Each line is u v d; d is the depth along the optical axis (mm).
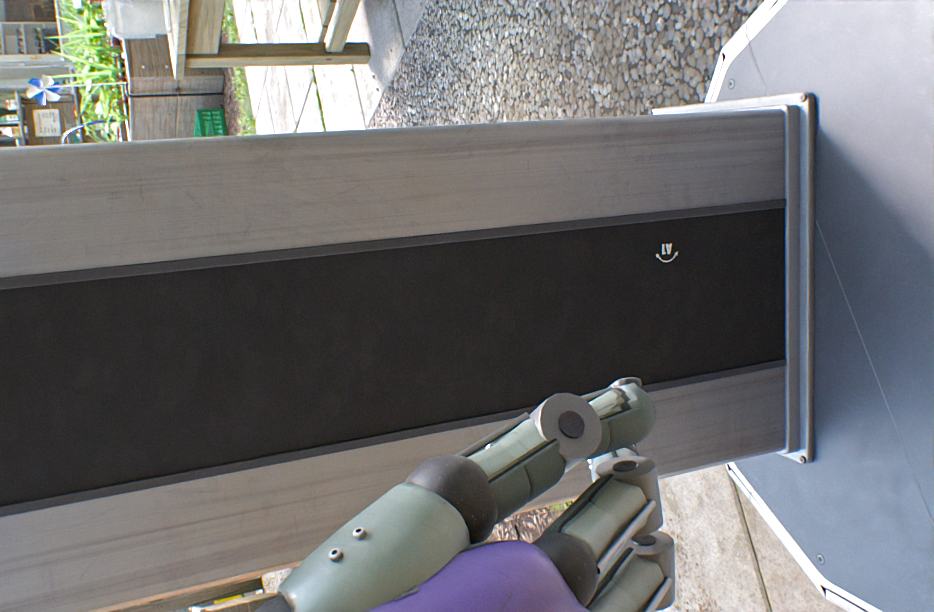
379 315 552
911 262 593
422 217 555
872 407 639
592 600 206
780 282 676
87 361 488
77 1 2109
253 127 4284
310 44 2396
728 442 676
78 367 486
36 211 469
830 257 659
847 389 659
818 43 645
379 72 2397
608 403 223
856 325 643
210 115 5049
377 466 564
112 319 490
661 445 652
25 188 465
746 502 1180
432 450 578
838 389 667
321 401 544
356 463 558
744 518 1196
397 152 543
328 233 533
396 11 2223
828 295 665
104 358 491
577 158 594
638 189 616
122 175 483
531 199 584
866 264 629
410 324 561
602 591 211
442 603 170
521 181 579
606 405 223
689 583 1326
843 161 637
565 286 602
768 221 664
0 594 485
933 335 584
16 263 468
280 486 541
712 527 1256
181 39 2142
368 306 548
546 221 590
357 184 536
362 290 545
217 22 2165
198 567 527
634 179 613
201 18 2135
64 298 479
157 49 4829
